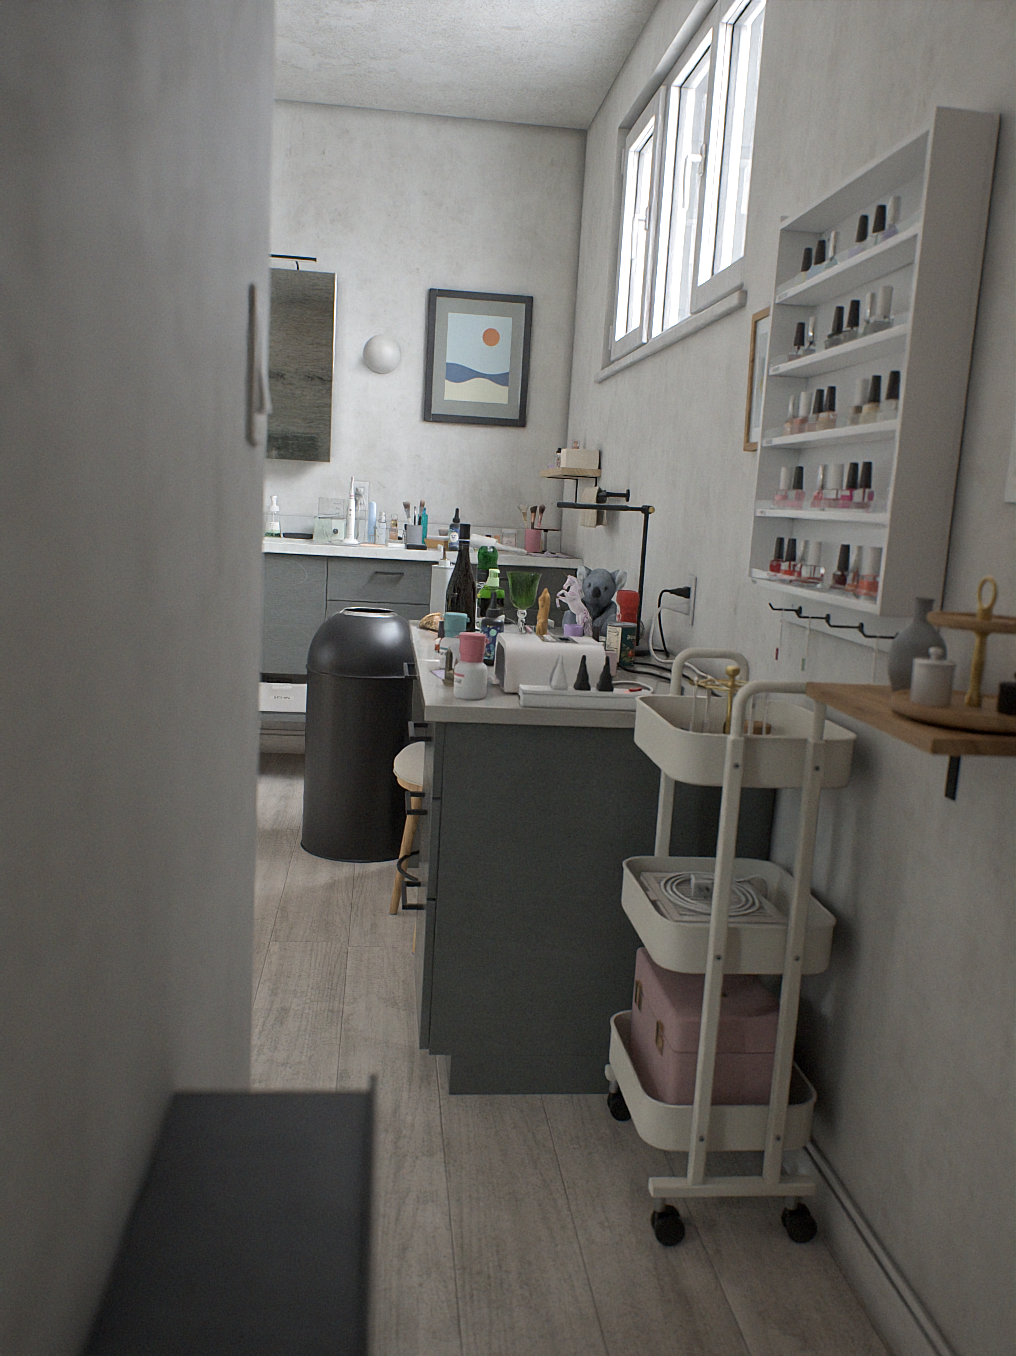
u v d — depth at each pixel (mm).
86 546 400
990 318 1389
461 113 4345
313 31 3652
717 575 2478
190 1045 687
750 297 2326
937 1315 1420
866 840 1678
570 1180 1847
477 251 4478
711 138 2767
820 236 1921
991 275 1391
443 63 3856
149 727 524
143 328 478
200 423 633
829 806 1819
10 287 310
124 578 461
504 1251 1662
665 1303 1573
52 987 380
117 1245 500
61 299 358
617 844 2045
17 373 319
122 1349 441
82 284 382
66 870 391
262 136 865
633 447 3376
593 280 4167
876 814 1649
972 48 1460
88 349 393
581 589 2998
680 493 2816
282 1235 514
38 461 341
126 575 465
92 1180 448
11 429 316
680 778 1624
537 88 4037
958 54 1496
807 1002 1878
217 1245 505
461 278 4488
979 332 1414
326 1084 2101
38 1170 372
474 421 4562
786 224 1880
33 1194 367
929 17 1583
